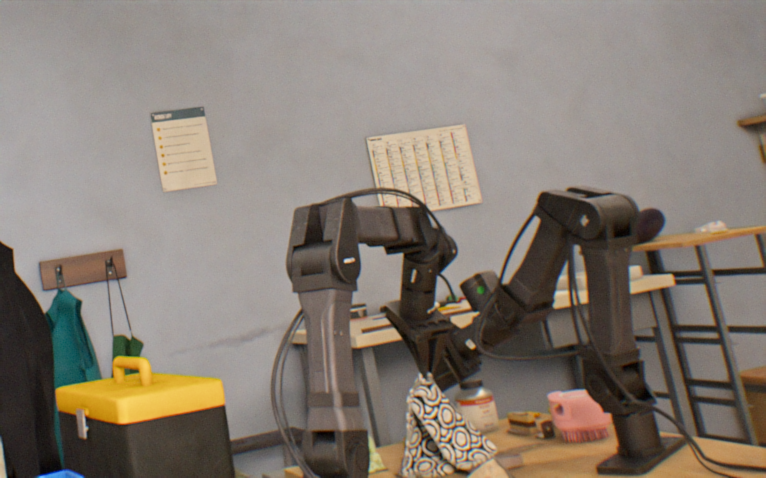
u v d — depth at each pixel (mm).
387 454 1890
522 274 1730
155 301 3624
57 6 3787
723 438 3834
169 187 3730
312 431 1394
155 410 1790
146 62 3822
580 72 4288
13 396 3045
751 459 1467
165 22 3878
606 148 4233
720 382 3819
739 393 3413
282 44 3978
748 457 1480
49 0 3784
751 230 3575
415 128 4036
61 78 3727
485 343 1813
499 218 4037
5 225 3556
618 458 1549
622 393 1573
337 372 1399
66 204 3626
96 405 1878
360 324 3525
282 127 3897
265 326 3702
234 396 3616
